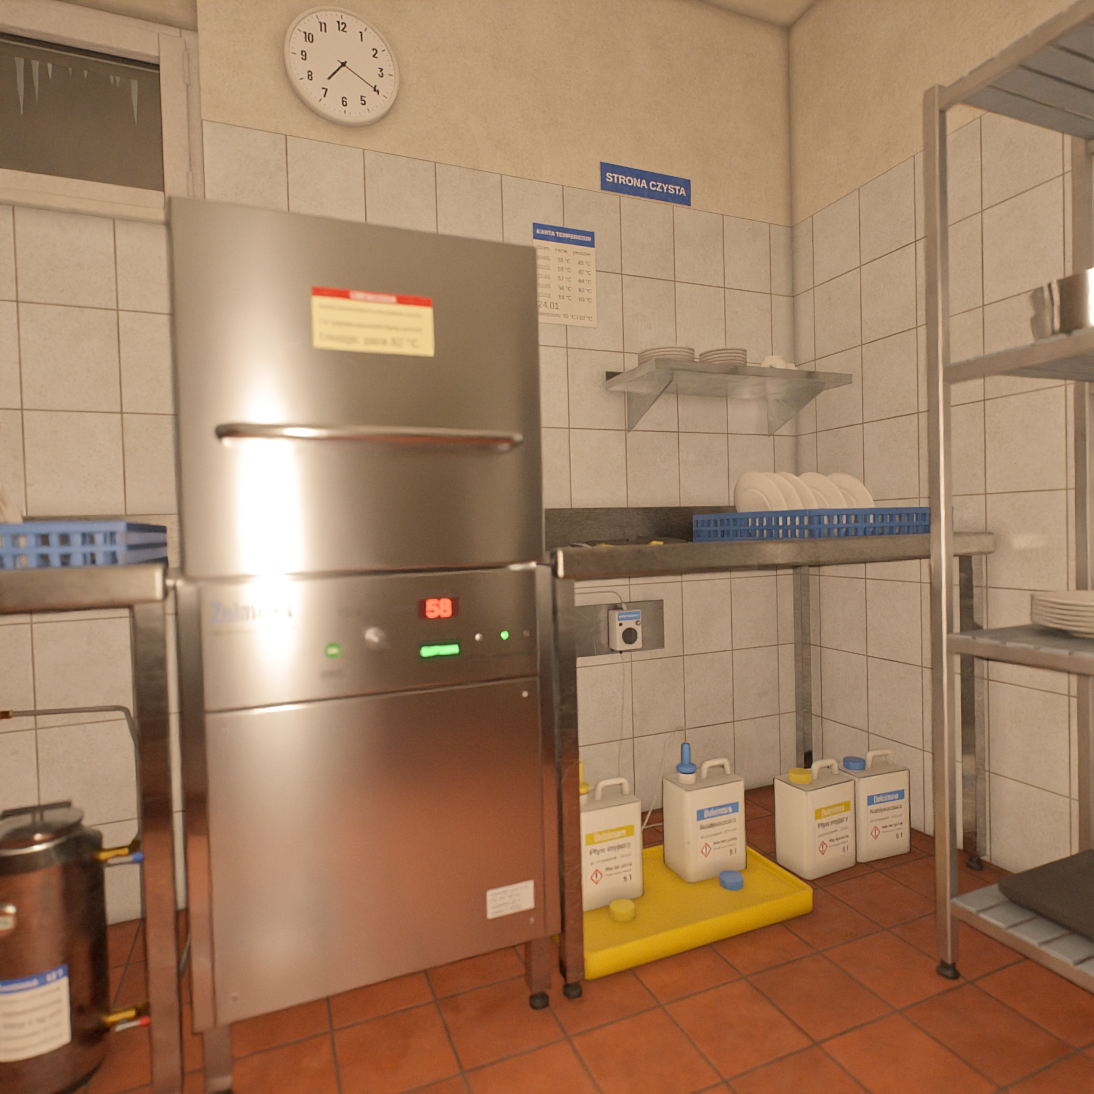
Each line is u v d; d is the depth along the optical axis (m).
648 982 1.400
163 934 1.078
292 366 1.115
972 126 1.822
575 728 1.350
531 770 1.283
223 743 1.081
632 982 1.402
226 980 1.086
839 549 1.569
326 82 1.812
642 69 2.209
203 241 1.064
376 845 1.174
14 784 1.589
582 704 2.148
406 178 1.922
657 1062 1.191
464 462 1.228
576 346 2.128
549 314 2.090
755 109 2.382
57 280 1.611
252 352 1.092
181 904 1.724
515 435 1.188
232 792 1.087
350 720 1.156
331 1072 1.188
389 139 1.903
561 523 2.068
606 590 2.176
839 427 2.276
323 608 1.134
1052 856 1.696
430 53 1.945
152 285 1.686
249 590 1.090
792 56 2.417
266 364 1.100
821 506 1.938
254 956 1.102
